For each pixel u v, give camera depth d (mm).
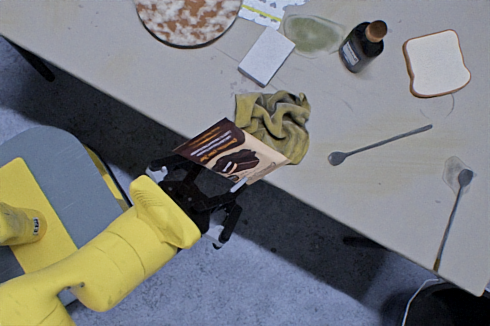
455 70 958
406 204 963
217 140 594
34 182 1397
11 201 1395
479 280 958
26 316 454
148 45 974
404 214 963
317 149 967
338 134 968
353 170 965
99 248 525
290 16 976
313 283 1695
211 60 973
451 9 976
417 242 961
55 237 1392
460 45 974
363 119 969
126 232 543
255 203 1704
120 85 971
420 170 965
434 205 963
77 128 1713
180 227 524
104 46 974
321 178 965
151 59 973
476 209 963
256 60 951
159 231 545
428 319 1675
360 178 965
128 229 545
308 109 965
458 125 968
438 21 975
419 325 1674
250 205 1704
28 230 1242
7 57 1721
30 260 1390
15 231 1123
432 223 962
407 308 1423
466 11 976
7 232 1087
